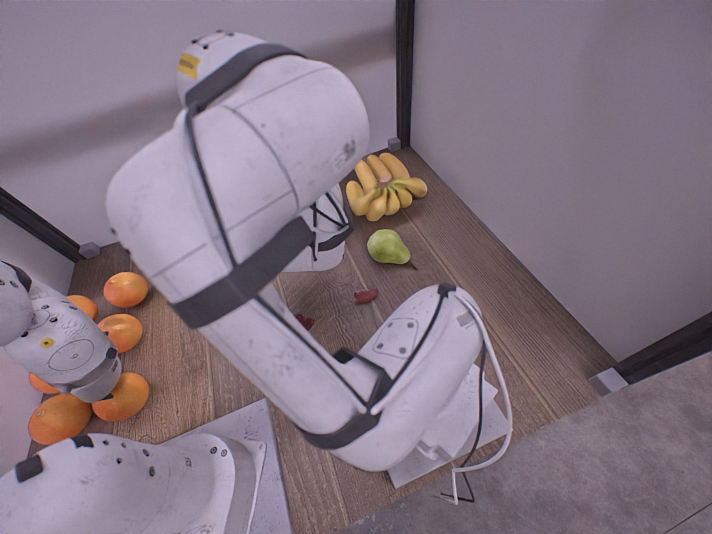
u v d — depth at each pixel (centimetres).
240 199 15.8
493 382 48.5
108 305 67.7
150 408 53.1
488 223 65.9
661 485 91.7
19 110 54.7
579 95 38.2
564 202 45.9
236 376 54.4
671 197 33.2
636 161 35.0
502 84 48.7
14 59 50.1
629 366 42.5
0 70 50.4
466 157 64.6
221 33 21.8
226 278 14.7
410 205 73.9
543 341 51.2
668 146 31.8
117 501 24.2
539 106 44.0
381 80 73.8
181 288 15.1
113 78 56.0
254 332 16.1
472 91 55.6
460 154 66.2
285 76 18.1
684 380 106.5
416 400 21.9
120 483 24.5
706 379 105.9
